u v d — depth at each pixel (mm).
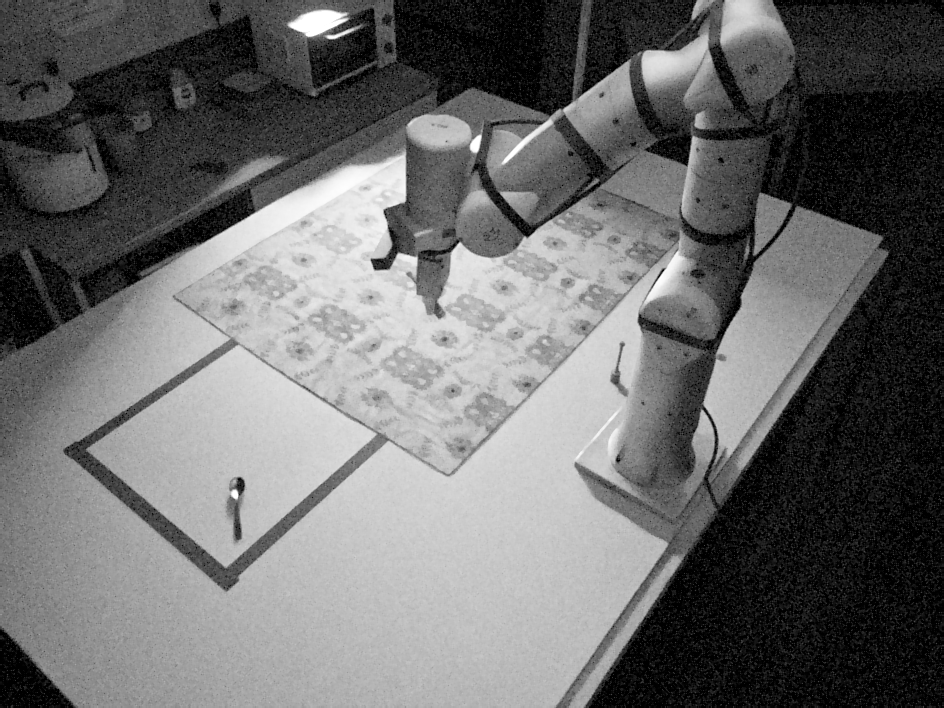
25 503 1428
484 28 4617
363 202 2115
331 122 2360
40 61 2106
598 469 1471
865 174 3774
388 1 2473
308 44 2316
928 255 3328
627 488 1441
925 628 2152
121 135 2073
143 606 1288
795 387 1652
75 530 1388
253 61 2588
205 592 1306
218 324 1767
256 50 2486
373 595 1305
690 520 1417
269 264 1922
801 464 2541
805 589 2229
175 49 2381
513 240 1126
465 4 4612
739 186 1113
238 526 1389
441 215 1251
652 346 1241
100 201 2054
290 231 2019
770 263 1944
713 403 1614
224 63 2518
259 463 1495
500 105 2508
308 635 1255
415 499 1440
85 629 1260
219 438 1537
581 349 1723
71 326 1760
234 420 1570
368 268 1915
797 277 1906
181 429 1552
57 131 1792
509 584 1321
